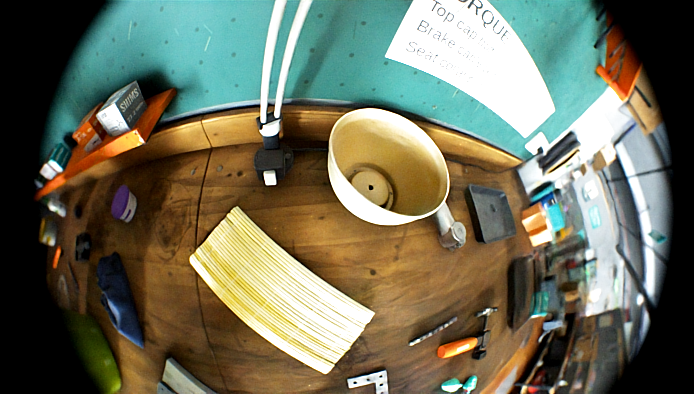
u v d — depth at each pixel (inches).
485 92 8.94
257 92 7.38
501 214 15.94
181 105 5.52
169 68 3.09
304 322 7.15
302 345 6.52
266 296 7.19
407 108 10.75
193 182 8.22
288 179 10.40
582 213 68.34
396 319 8.68
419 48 6.34
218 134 8.72
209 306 5.96
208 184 8.58
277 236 8.88
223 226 7.68
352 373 6.57
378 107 11.53
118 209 3.66
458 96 9.64
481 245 12.97
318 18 4.42
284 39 5.04
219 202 8.46
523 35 3.13
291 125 10.23
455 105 10.51
